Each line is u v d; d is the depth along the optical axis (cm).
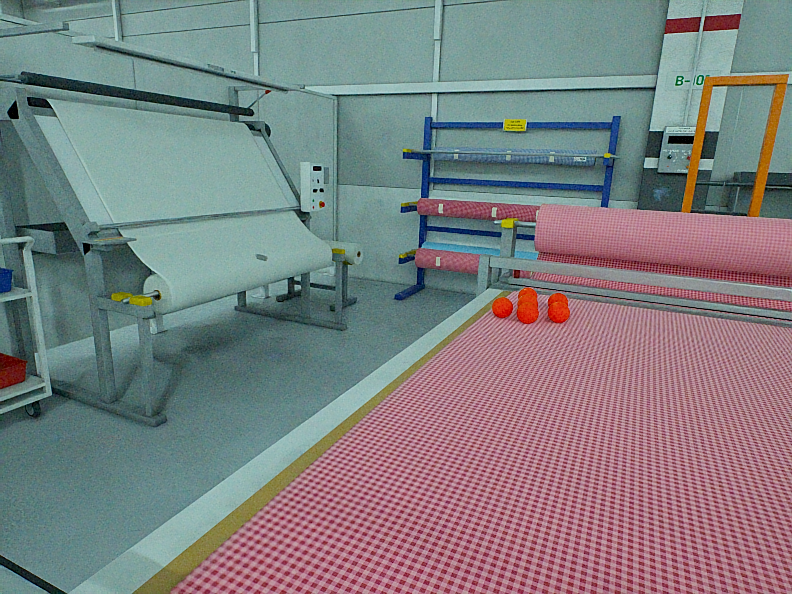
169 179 309.1
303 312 429.1
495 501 70.8
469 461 80.1
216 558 58.8
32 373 300.4
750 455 84.9
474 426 91.0
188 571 57.9
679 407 101.4
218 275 286.7
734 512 70.4
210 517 66.7
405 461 79.5
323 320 426.6
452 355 124.6
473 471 77.5
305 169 389.6
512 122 486.3
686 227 193.5
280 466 78.4
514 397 103.1
